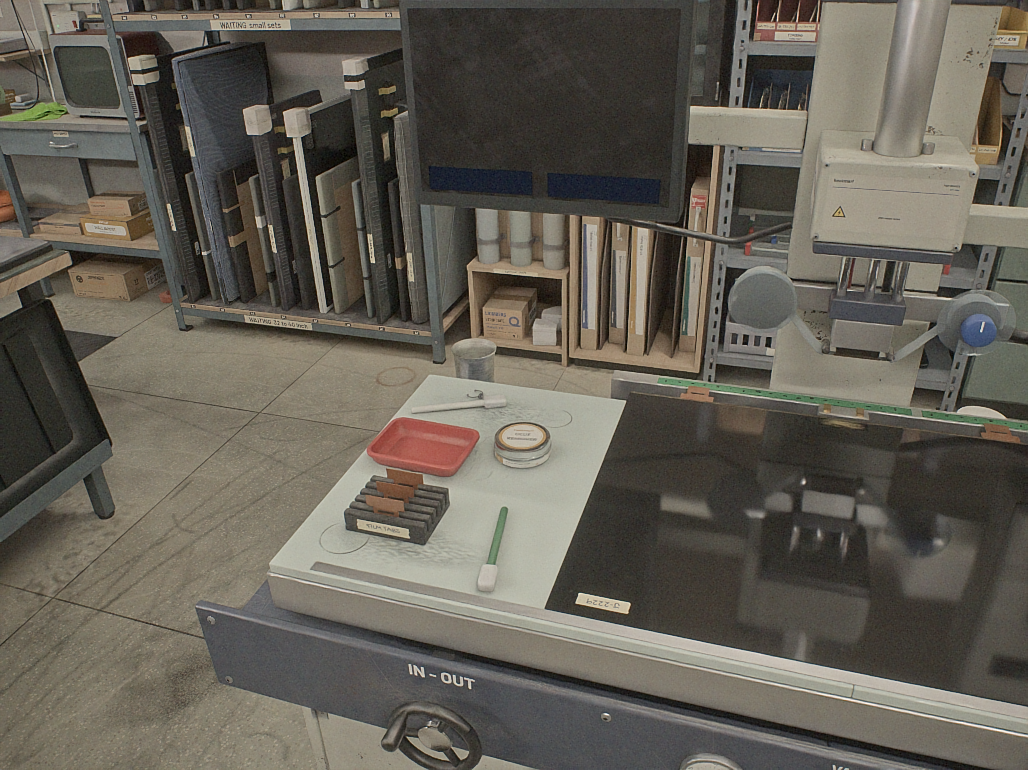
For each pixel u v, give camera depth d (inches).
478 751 29.86
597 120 37.66
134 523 87.82
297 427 104.24
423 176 41.70
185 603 77.04
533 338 116.59
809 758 26.65
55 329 77.55
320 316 121.78
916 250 33.06
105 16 107.53
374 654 30.99
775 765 27.30
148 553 83.45
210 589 78.64
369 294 118.69
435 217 109.44
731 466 36.23
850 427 38.74
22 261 70.97
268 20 101.04
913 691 25.39
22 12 137.38
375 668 31.40
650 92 36.34
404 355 121.14
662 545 31.74
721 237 42.15
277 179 115.65
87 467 80.01
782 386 43.60
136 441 102.24
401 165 106.64
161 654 71.53
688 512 33.48
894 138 31.96
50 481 75.87
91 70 121.08
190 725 64.94
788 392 41.87
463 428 38.22
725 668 26.86
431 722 30.40
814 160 37.65
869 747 28.33
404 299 117.34
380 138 108.94
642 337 111.62
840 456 36.67
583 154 38.63
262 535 85.61
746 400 41.81
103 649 72.14
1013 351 95.81
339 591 30.88
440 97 39.41
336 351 122.87
